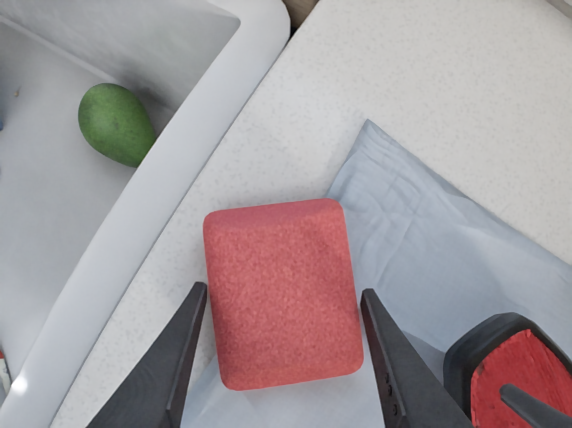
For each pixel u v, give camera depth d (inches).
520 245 7.47
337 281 6.20
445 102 8.00
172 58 12.30
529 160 7.95
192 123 7.90
